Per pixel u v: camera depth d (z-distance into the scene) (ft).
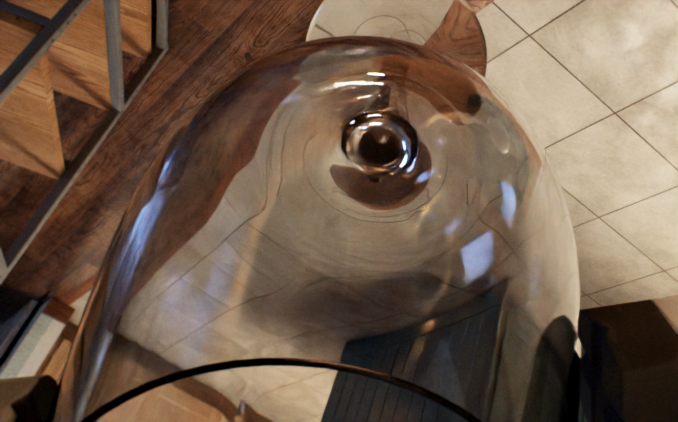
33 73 4.793
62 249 10.315
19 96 5.019
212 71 6.836
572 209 7.124
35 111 5.107
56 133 5.318
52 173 5.672
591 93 5.982
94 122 7.871
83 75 5.907
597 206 7.006
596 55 5.686
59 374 11.637
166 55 6.818
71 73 5.923
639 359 0.299
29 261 10.861
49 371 11.540
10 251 5.241
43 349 11.324
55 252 10.437
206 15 6.322
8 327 12.051
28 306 11.827
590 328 0.331
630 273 7.678
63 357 11.740
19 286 11.642
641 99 5.908
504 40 5.783
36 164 5.627
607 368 0.311
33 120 5.195
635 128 6.155
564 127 6.334
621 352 0.304
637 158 6.410
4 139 5.467
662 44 5.471
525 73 5.985
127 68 7.084
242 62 6.654
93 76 5.887
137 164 8.283
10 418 0.285
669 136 6.134
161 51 6.621
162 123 7.608
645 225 7.051
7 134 5.407
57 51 5.759
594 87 5.928
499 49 5.862
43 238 10.196
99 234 9.731
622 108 6.025
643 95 5.873
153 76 7.084
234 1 6.129
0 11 4.507
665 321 0.324
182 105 7.312
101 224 9.515
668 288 7.720
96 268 10.517
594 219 7.160
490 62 5.983
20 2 5.438
